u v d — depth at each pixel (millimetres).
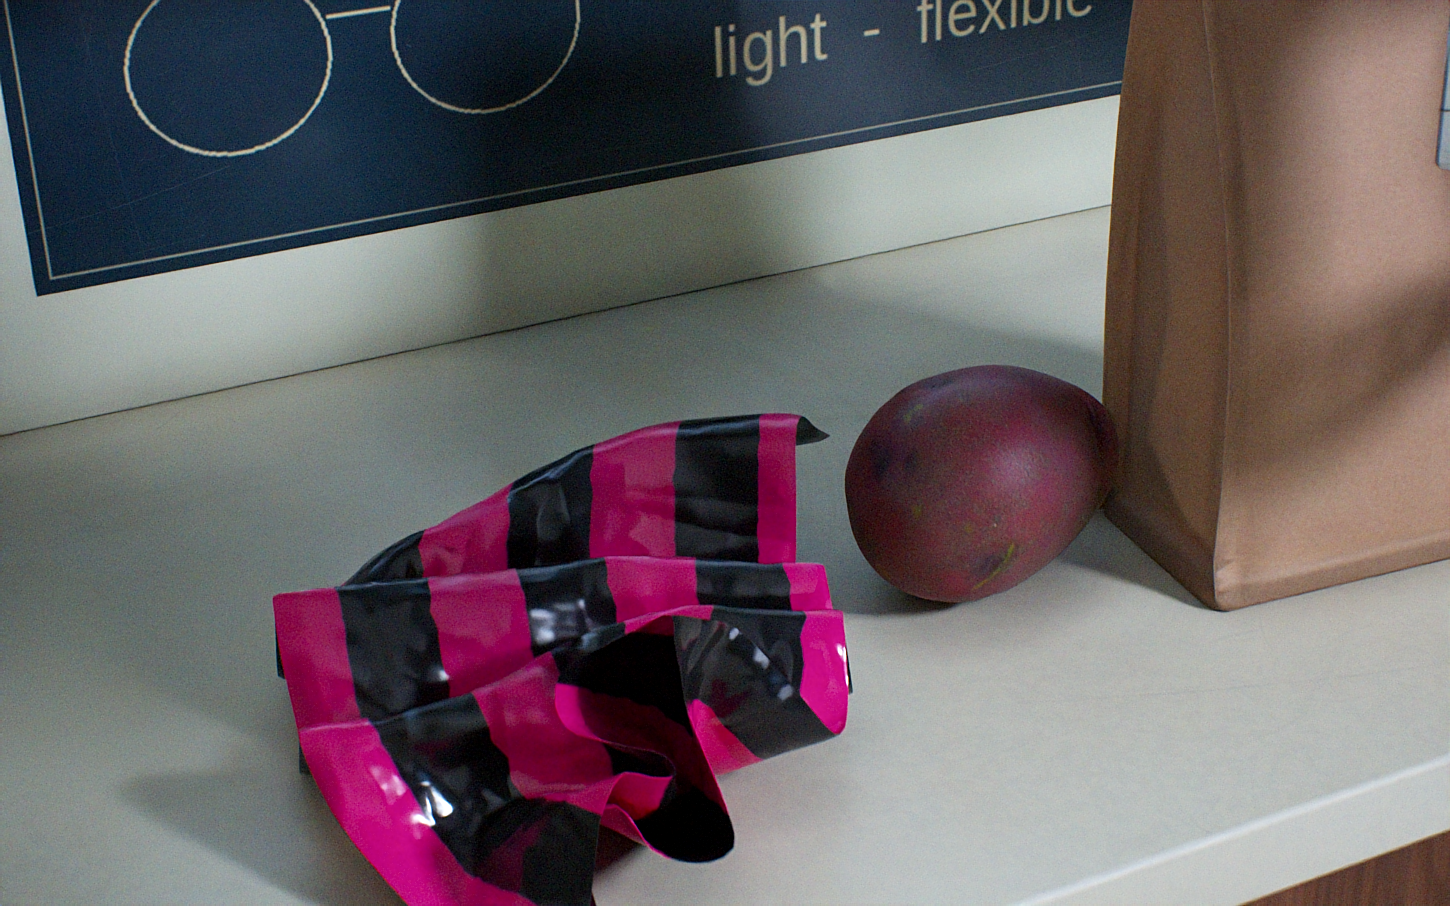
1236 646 657
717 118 906
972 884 558
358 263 861
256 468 792
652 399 834
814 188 938
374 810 554
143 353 837
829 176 939
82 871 577
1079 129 987
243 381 858
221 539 744
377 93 840
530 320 902
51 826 596
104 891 569
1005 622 675
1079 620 674
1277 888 589
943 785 598
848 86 927
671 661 566
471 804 563
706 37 891
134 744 631
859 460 669
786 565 625
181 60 804
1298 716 622
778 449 659
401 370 868
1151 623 671
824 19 911
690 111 900
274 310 853
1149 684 640
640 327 899
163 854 582
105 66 793
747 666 564
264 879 571
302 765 596
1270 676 642
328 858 578
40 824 597
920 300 914
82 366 828
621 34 875
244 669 666
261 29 812
